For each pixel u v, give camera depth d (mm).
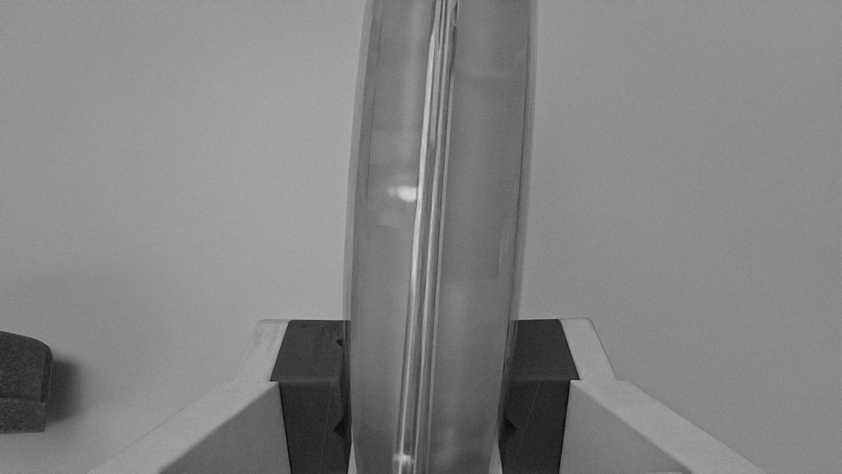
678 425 75
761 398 182
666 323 188
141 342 193
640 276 190
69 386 192
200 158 203
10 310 197
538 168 198
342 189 200
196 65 210
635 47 204
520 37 74
